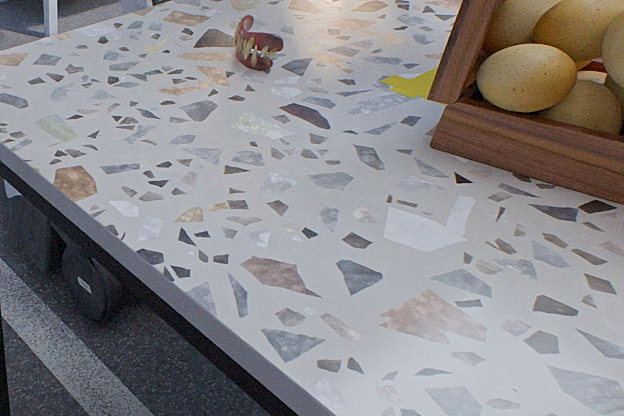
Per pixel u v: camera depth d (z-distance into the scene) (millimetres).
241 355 372
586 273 407
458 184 478
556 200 462
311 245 427
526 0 489
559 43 459
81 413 1283
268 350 360
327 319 377
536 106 457
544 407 335
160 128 545
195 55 653
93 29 706
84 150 520
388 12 722
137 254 424
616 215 449
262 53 610
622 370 353
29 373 1358
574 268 410
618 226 440
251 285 399
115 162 506
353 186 478
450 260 416
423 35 674
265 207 459
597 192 462
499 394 340
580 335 370
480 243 428
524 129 470
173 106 574
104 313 1386
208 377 1349
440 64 484
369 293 394
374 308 384
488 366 353
